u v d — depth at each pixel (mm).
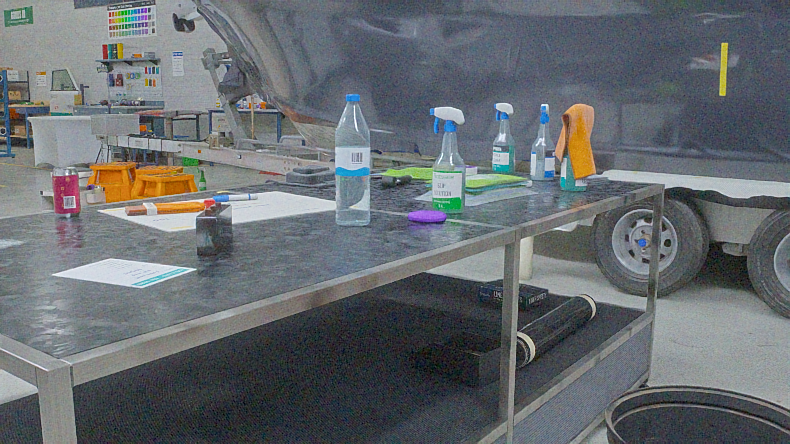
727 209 4090
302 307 1210
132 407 1936
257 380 2134
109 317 1069
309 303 1223
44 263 1399
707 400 1660
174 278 1299
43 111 14928
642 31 3926
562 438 2228
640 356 2779
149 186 6761
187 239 1643
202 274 1330
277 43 5783
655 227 2777
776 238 3740
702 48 3767
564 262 5094
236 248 1553
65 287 1229
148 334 997
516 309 1852
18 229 1741
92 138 10921
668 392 1670
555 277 4675
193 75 12258
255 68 6470
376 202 2222
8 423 1822
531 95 4413
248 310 1115
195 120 12380
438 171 2006
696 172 3984
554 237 5982
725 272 4833
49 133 10618
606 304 2940
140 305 1132
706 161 3896
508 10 4356
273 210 2037
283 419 1880
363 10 5017
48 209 6358
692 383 2954
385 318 2737
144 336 989
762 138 3701
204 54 7835
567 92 4270
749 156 3757
